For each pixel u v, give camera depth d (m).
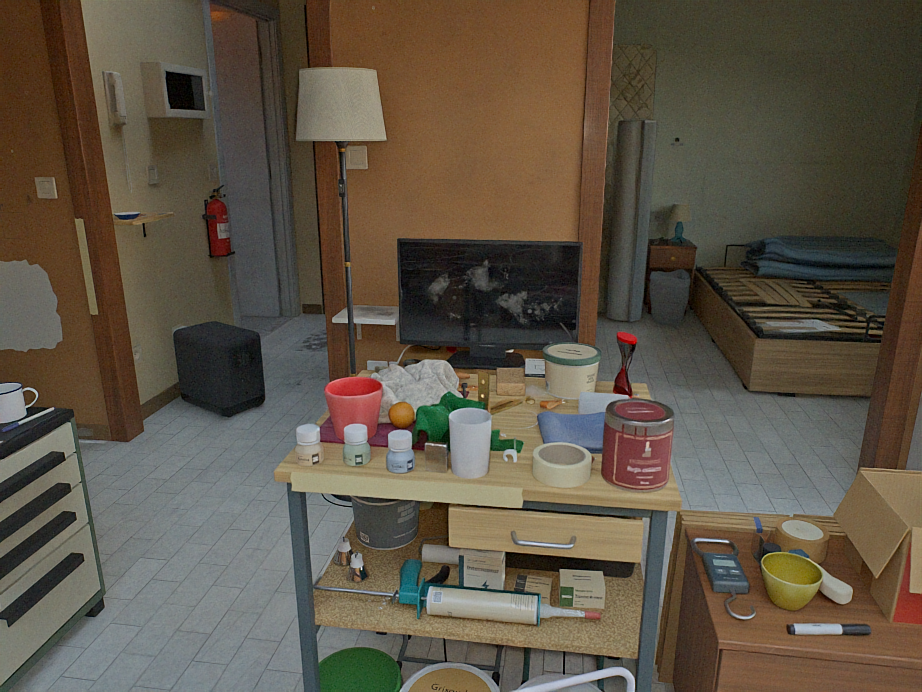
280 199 4.880
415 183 2.544
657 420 1.087
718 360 4.138
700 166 5.175
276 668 1.764
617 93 4.931
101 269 2.830
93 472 2.788
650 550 1.135
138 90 3.163
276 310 5.099
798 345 3.485
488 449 1.162
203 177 3.759
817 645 1.148
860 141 4.964
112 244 2.892
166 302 3.459
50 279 2.891
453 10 2.354
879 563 1.192
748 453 2.938
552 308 2.389
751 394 3.600
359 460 1.199
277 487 2.666
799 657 1.152
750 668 1.171
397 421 1.322
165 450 2.980
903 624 1.197
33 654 1.713
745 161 5.118
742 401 3.506
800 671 1.158
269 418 3.312
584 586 1.322
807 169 5.070
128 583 2.099
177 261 3.542
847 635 1.171
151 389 3.363
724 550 1.410
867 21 4.744
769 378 3.555
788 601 1.212
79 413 3.064
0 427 1.689
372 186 2.571
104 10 2.912
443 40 2.387
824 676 1.154
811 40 4.827
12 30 2.607
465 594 1.286
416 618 1.303
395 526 1.498
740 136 5.074
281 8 4.633
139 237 3.217
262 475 2.760
